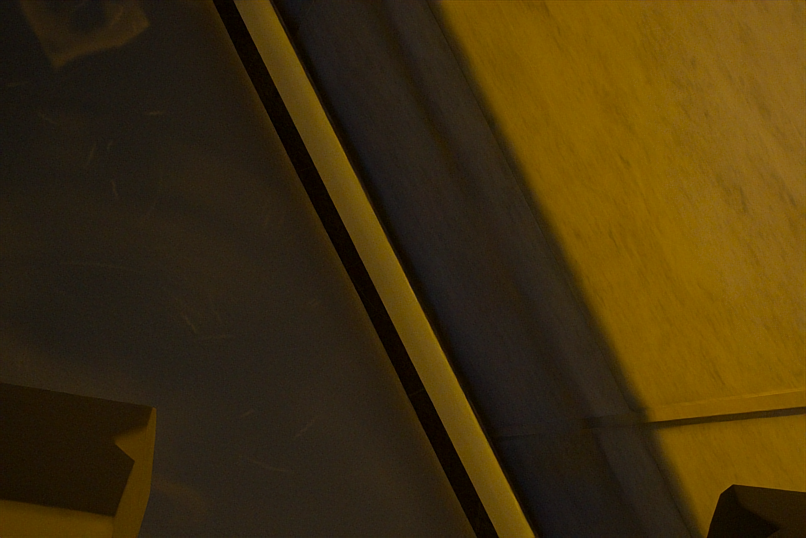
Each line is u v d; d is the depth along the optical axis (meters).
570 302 0.707
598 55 0.565
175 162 0.479
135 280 0.475
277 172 0.488
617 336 0.672
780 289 0.519
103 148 0.477
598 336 0.693
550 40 0.597
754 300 0.540
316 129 0.546
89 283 0.473
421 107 0.774
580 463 0.797
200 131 0.481
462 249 0.816
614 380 0.705
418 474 0.486
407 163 0.837
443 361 0.547
